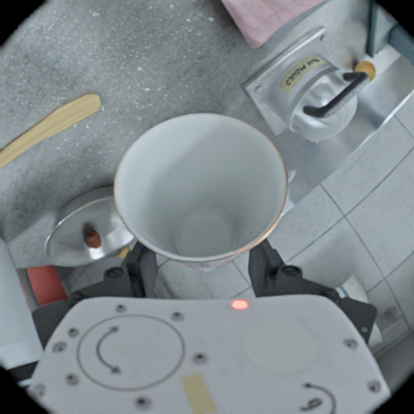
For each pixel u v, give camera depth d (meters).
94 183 0.236
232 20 0.154
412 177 0.427
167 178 0.160
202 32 0.153
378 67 0.393
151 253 0.136
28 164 0.155
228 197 0.183
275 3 0.134
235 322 0.064
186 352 0.051
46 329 0.068
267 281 0.112
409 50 0.224
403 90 0.405
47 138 0.151
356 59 0.312
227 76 0.217
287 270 0.106
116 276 0.100
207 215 0.205
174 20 0.130
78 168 0.203
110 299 0.074
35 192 0.184
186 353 0.051
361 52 0.297
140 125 0.210
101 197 0.231
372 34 0.243
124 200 0.115
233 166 0.157
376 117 0.450
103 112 0.170
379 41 0.256
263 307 0.072
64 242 0.280
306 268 0.545
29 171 0.161
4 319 0.126
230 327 0.062
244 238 0.163
